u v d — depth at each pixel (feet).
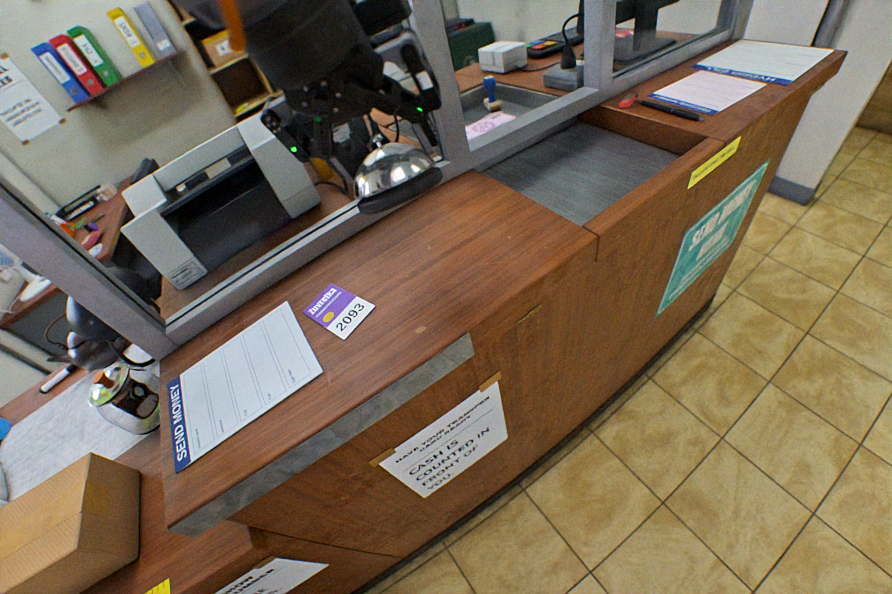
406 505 2.192
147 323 1.374
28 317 4.257
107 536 1.289
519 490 3.516
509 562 3.087
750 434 3.179
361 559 2.453
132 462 1.745
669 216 1.858
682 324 3.784
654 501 3.081
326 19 0.607
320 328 1.370
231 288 1.538
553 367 2.104
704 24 4.345
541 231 1.418
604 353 2.552
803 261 4.255
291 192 1.841
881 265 3.866
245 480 1.033
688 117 1.728
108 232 5.044
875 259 3.945
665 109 1.821
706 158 1.505
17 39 5.054
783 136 2.332
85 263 1.147
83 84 5.404
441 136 1.683
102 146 6.732
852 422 2.926
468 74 3.030
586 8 1.728
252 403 1.202
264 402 1.193
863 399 3.016
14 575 1.108
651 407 3.680
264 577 1.778
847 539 2.399
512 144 1.905
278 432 1.109
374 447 1.524
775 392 3.351
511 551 3.148
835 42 3.543
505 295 1.252
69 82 5.270
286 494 1.385
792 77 1.803
